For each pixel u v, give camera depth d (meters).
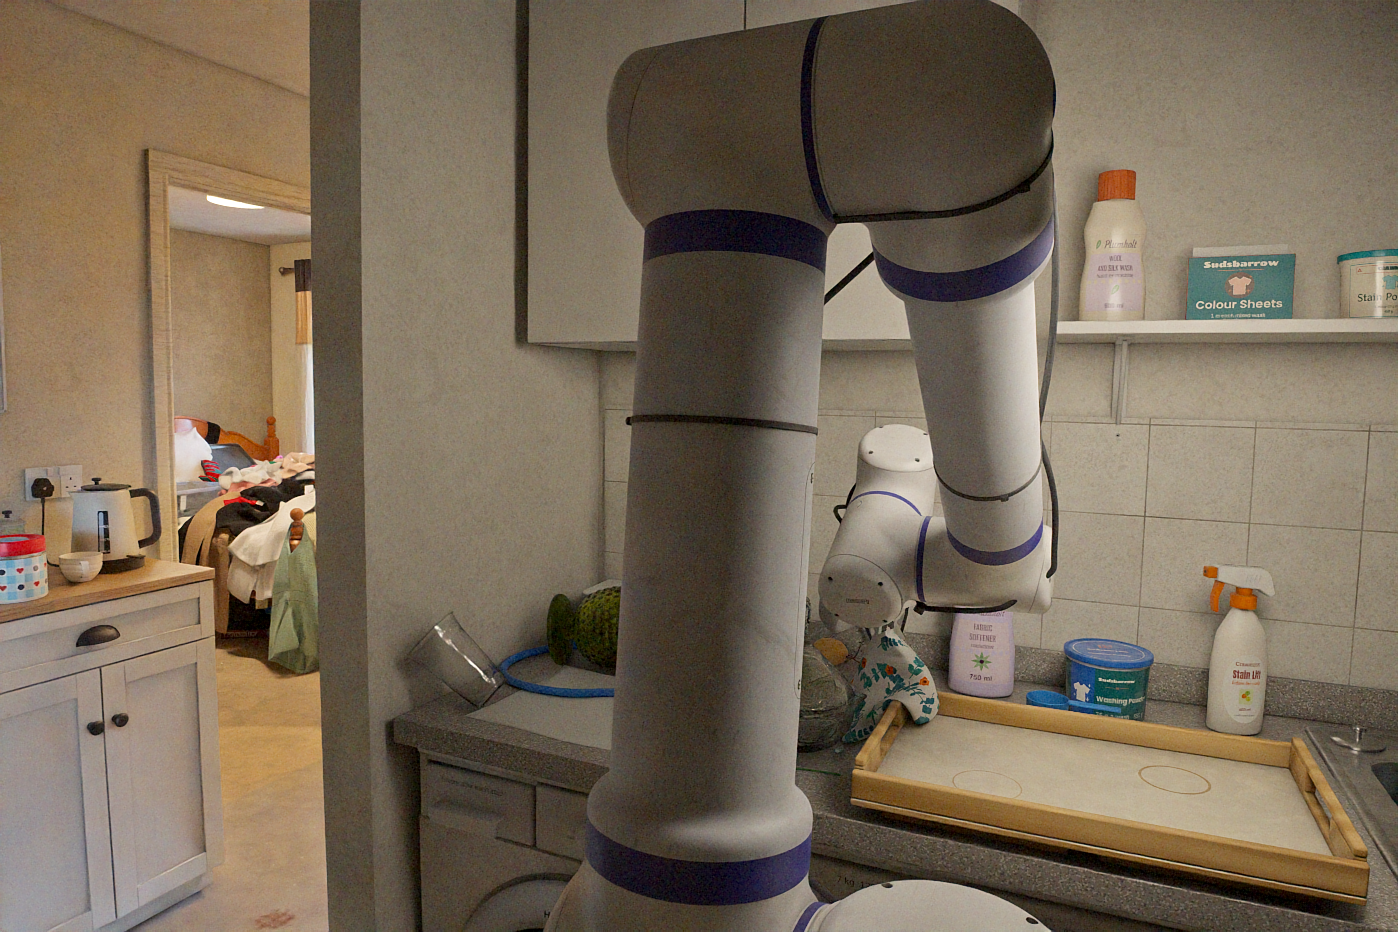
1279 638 1.333
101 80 2.368
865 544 0.979
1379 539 1.271
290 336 6.267
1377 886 0.859
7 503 2.209
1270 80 1.295
